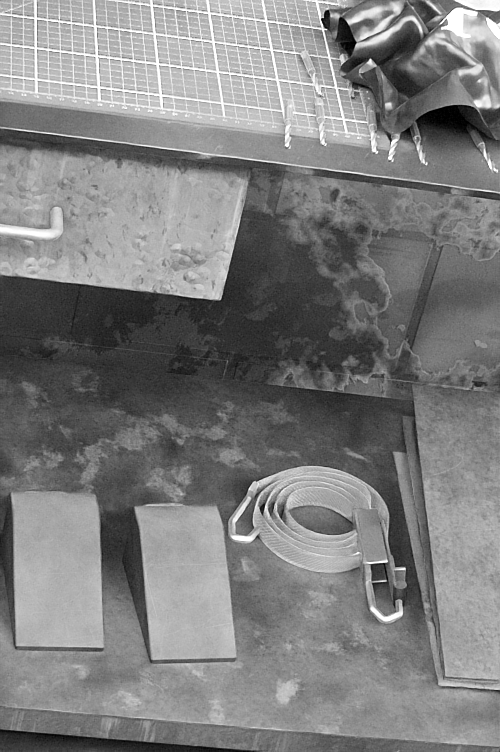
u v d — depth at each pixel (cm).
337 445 254.4
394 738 219.1
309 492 243.5
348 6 197.2
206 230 180.0
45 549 222.2
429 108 177.9
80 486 239.6
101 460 243.7
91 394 252.6
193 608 223.4
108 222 178.8
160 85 179.4
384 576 236.9
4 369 252.9
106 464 243.4
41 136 170.8
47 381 252.8
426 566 235.4
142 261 181.4
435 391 246.9
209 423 252.8
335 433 256.1
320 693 222.0
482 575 233.2
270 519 237.7
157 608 222.3
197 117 176.6
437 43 181.5
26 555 221.5
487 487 240.4
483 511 238.3
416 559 239.9
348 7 191.4
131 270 181.9
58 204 177.4
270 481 243.6
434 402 245.9
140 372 257.7
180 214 178.9
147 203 178.0
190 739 216.7
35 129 170.7
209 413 254.2
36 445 243.5
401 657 228.6
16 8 184.8
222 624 223.7
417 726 221.1
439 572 232.2
